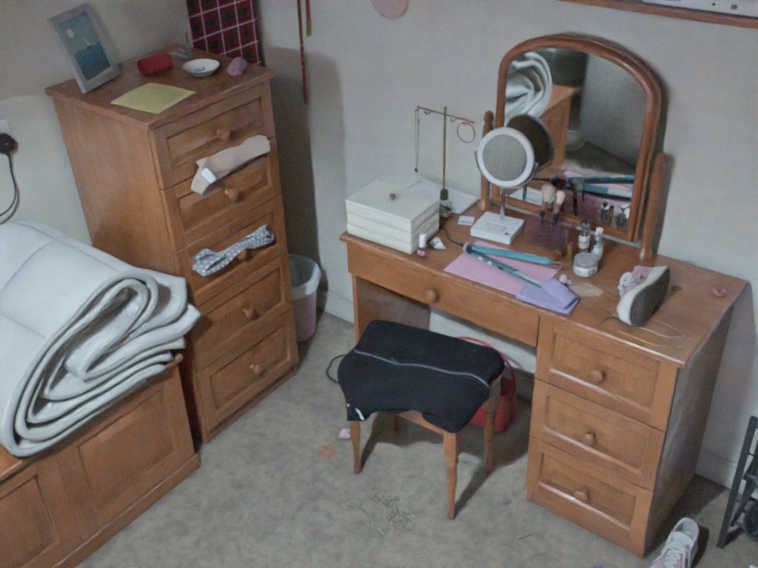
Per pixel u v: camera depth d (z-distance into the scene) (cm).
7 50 245.4
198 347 278.7
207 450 299.2
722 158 232.6
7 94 249.2
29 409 225.1
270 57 318.7
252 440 302.6
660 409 224.9
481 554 259.8
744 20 194.9
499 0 251.1
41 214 269.8
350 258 272.1
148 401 264.2
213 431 302.6
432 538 265.1
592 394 236.7
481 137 276.8
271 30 312.1
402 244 257.4
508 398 295.5
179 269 260.6
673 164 241.6
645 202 252.1
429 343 264.7
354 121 307.5
